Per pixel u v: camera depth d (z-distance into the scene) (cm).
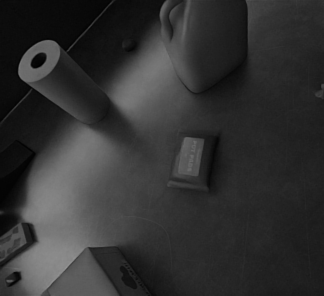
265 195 53.0
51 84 56.0
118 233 60.0
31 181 73.7
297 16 65.5
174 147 63.3
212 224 54.2
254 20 69.2
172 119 66.3
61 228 65.2
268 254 49.2
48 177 72.3
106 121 72.8
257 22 68.7
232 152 58.3
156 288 53.2
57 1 77.1
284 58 62.5
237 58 62.2
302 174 52.2
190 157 56.6
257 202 53.0
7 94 82.2
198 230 54.7
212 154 56.5
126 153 67.0
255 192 53.8
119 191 63.8
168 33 51.2
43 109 82.6
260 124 58.6
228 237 52.4
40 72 54.6
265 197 52.9
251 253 50.1
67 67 56.9
